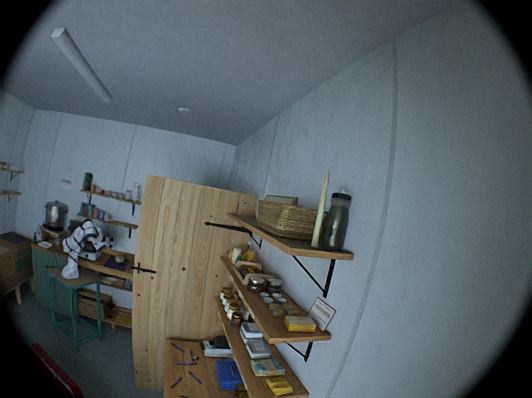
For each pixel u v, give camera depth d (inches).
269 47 39.95
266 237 36.53
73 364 58.96
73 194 107.22
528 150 11.25
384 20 25.77
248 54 43.44
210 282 72.55
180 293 69.85
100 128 111.29
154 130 120.42
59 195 104.32
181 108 81.74
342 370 26.26
